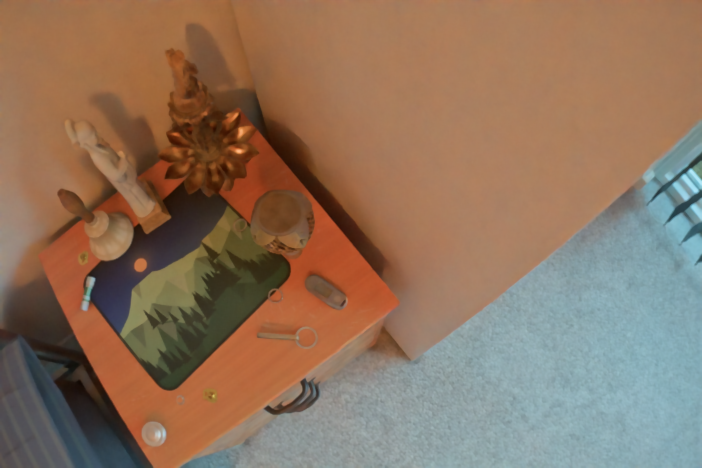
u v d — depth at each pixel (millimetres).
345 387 1174
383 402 1160
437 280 626
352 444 1126
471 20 262
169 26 611
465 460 1106
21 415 583
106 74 600
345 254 717
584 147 250
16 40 454
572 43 209
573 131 250
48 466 562
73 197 597
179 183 759
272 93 730
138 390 651
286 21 497
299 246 590
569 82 229
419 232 572
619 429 1112
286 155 926
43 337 998
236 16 630
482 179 373
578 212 290
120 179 597
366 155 561
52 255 721
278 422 1146
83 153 685
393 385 1174
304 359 667
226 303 692
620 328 1204
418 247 610
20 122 549
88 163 710
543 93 252
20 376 614
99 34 539
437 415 1146
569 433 1117
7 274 751
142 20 570
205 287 700
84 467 641
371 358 1197
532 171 308
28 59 487
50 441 586
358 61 422
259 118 944
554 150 275
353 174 648
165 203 745
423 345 955
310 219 592
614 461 1083
